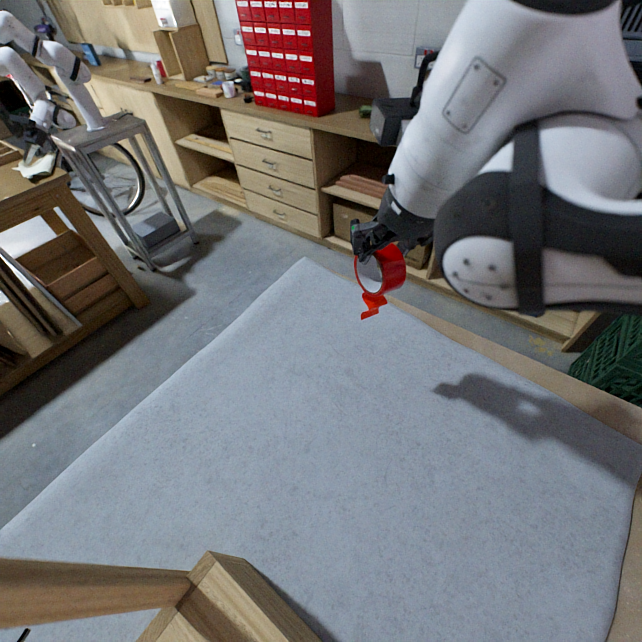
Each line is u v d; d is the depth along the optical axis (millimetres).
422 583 492
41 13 3463
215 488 595
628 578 485
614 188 188
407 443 628
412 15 1585
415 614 471
